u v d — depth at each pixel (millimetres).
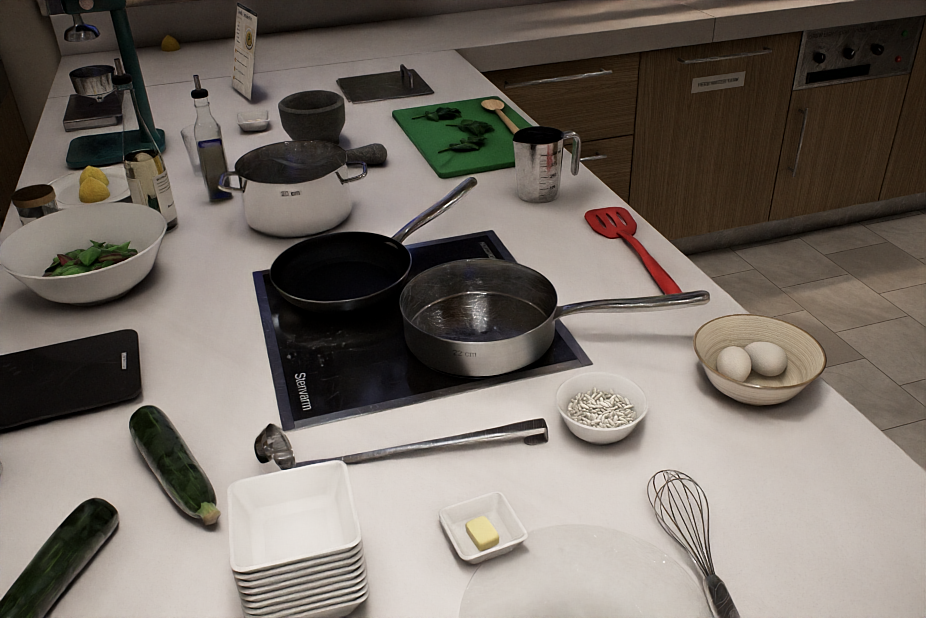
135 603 829
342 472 816
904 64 2991
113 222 1406
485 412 1057
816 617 789
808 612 794
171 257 1431
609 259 1374
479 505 897
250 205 1462
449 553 868
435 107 1989
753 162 3012
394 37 2580
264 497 814
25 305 1314
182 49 2546
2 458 1015
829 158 3109
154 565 868
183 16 2570
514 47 2504
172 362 1172
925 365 2598
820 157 3094
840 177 3173
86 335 1237
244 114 1961
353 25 2721
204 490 903
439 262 1379
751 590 817
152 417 996
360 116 1992
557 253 1397
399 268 1337
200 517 900
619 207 1505
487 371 1098
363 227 1502
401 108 2030
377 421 1050
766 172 3054
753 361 1068
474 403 1073
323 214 1463
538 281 1215
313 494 824
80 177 1657
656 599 812
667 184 2948
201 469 940
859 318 2827
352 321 1239
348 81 2203
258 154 1549
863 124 3075
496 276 1261
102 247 1375
